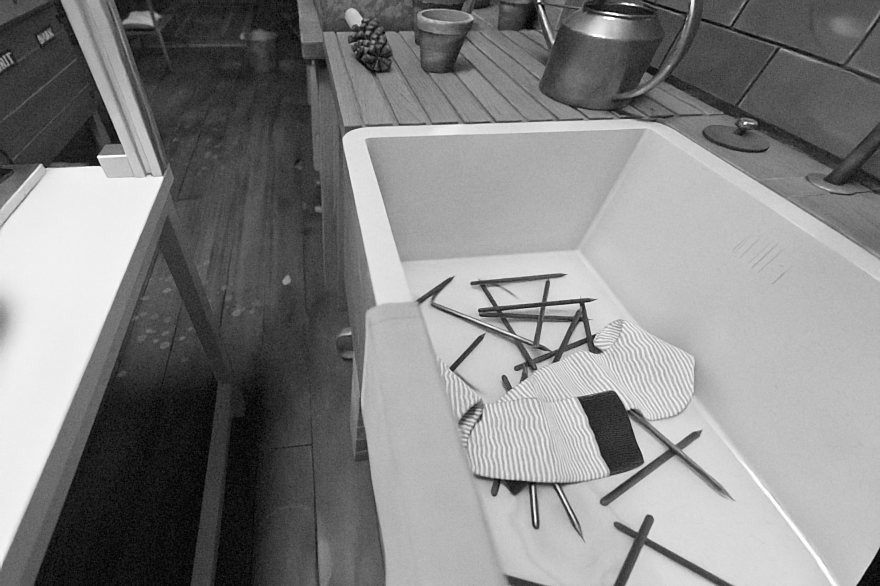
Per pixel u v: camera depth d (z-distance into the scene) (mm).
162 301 1440
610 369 509
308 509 973
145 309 1411
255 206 1869
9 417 315
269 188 1980
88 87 1924
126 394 1178
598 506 407
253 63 3121
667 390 482
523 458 414
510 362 528
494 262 667
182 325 1364
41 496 288
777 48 499
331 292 1489
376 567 894
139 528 938
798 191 424
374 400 305
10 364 349
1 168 544
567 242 673
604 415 447
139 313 1398
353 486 1012
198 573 711
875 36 409
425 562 186
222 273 1548
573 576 366
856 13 423
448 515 197
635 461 431
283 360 1275
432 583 180
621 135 539
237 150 2249
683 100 603
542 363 527
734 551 383
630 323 513
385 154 518
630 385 497
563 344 533
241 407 1078
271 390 1199
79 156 2168
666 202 518
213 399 1173
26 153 1470
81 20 430
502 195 587
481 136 516
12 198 505
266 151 2248
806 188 428
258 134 2396
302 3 1124
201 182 2006
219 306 1429
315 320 1393
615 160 567
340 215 1118
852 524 354
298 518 959
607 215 620
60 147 1674
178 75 3086
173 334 1337
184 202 1881
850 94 434
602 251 634
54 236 474
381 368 262
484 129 521
